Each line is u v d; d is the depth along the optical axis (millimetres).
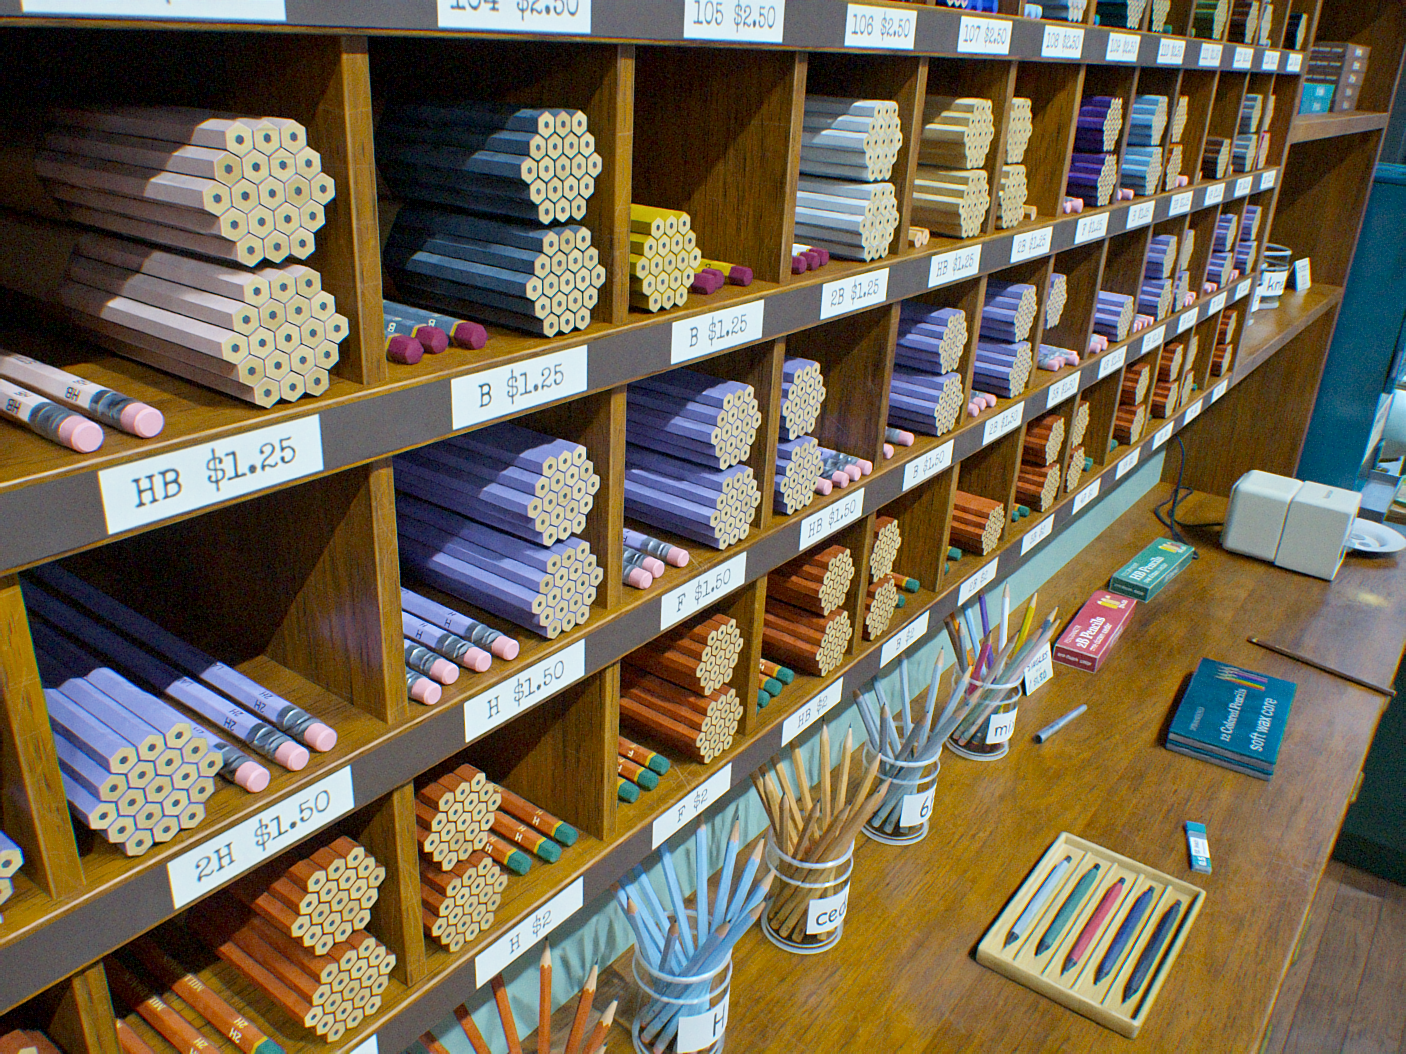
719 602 519
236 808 303
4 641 242
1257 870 1033
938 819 1082
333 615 343
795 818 925
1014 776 1152
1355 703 1314
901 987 886
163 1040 359
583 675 408
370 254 290
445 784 383
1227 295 1081
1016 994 884
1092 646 1364
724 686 511
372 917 385
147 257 286
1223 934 955
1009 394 690
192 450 260
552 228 348
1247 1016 873
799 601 579
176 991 374
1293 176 1714
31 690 249
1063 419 800
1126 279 854
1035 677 1309
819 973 895
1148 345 900
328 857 345
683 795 493
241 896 351
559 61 356
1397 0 1572
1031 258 647
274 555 353
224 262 281
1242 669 1323
